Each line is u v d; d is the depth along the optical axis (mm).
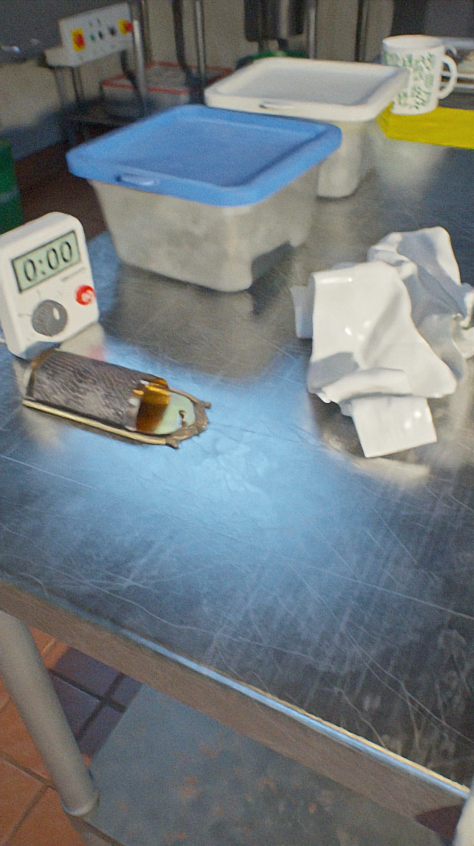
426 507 384
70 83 3370
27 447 434
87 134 3459
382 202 729
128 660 340
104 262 636
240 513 385
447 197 735
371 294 463
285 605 336
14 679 636
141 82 3005
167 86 3286
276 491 397
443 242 562
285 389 474
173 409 454
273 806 856
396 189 757
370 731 286
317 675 307
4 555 366
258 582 347
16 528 380
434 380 445
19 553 366
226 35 3557
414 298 492
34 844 1057
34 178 3317
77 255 506
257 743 918
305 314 502
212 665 312
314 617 330
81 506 392
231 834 833
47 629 368
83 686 1262
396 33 3175
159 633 326
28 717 684
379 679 304
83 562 360
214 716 330
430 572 349
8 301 473
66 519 385
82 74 3427
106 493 400
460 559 355
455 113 972
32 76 3141
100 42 2679
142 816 851
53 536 375
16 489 405
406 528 373
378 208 717
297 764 895
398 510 383
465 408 452
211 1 3490
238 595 341
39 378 460
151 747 918
